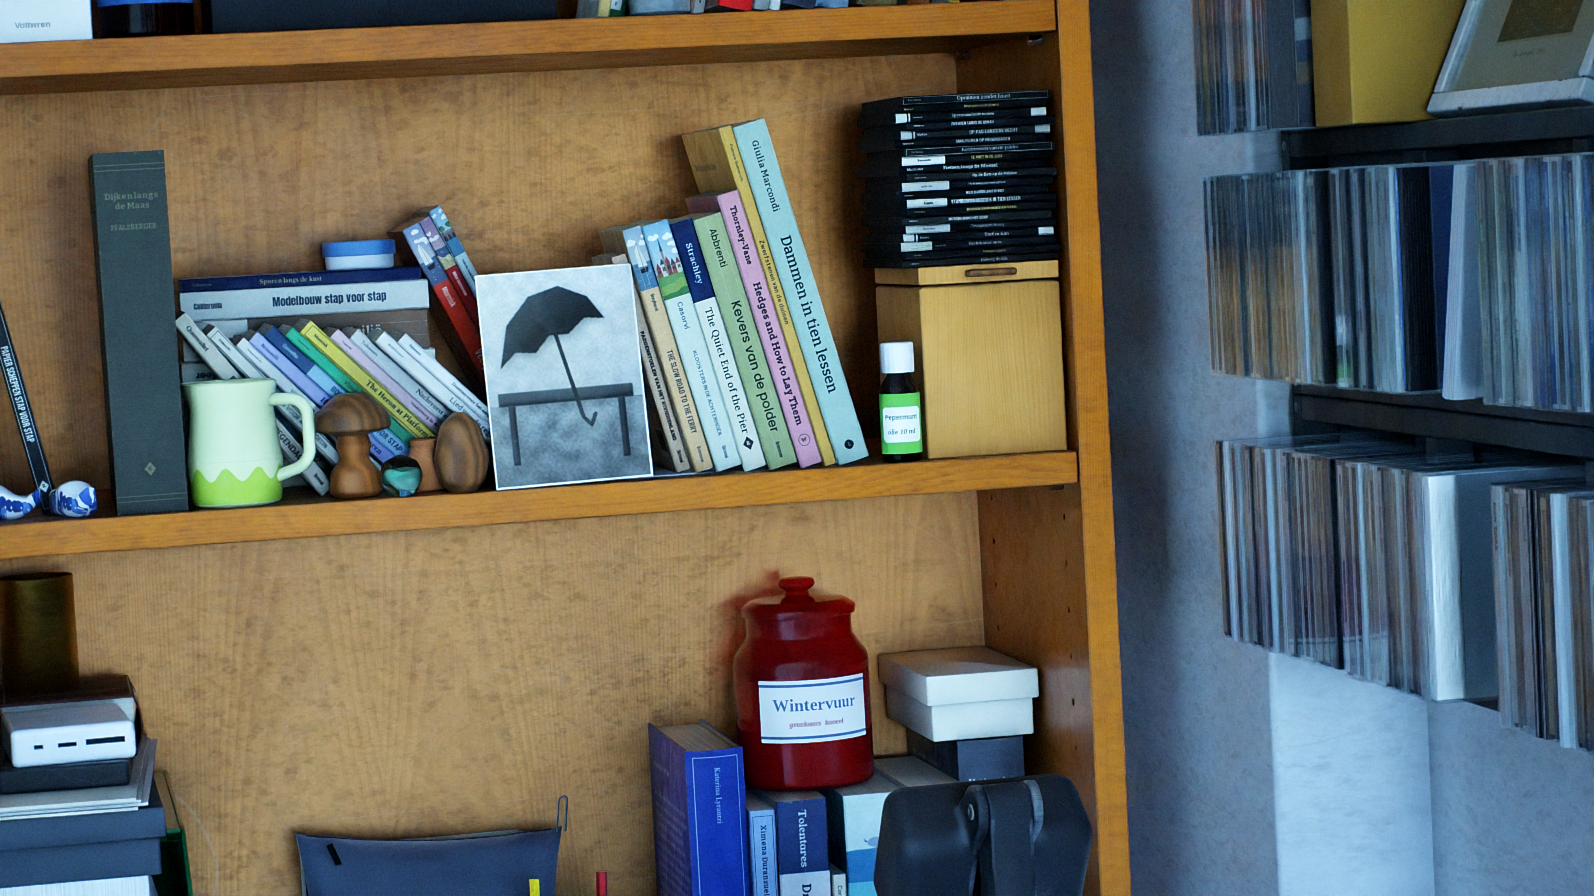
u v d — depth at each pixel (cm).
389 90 262.8
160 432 234.6
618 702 268.6
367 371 242.2
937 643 273.4
